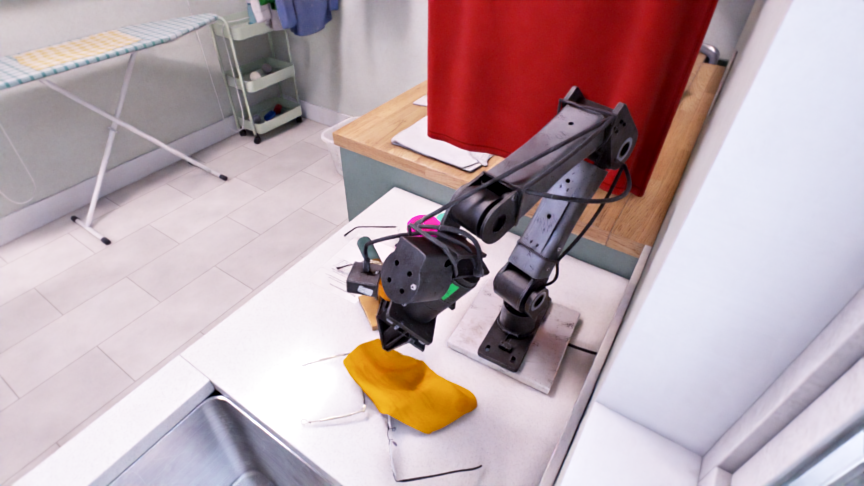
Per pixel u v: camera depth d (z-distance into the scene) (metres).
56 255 2.324
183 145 3.041
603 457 0.427
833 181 0.252
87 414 1.660
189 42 2.831
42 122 2.340
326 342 0.815
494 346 0.779
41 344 1.897
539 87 0.751
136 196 2.734
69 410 1.671
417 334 0.574
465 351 0.788
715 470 0.382
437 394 0.708
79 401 1.699
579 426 0.593
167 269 2.251
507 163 0.555
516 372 0.751
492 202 0.514
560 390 0.744
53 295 2.111
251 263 2.289
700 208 0.303
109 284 2.169
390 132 1.233
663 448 0.433
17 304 2.066
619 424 0.452
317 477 0.684
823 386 0.292
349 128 1.250
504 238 1.042
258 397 0.731
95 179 2.650
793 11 0.224
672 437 0.436
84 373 1.792
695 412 0.403
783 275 0.296
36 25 2.172
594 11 0.645
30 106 2.272
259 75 3.087
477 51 0.771
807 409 0.302
